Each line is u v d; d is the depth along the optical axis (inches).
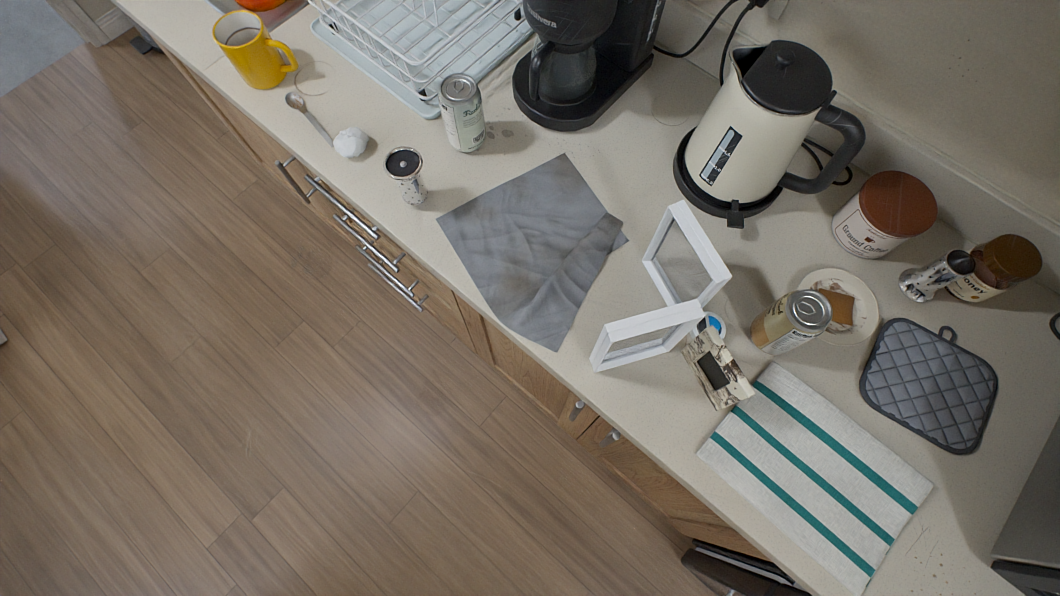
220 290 68.68
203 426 62.71
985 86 26.60
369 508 59.78
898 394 28.79
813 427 28.13
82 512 59.32
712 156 29.92
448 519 59.47
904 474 27.15
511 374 56.47
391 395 64.21
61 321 67.01
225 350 65.93
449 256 31.86
